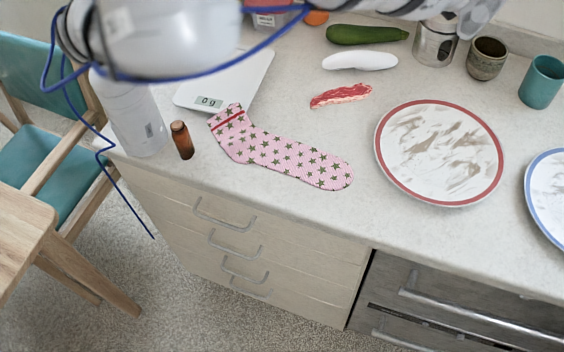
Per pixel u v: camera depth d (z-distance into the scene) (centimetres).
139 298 154.6
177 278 159.1
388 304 101.6
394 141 79.2
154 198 99.8
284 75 91.8
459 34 57.3
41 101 128.5
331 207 72.7
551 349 88.3
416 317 102.2
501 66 84.4
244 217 87.1
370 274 89.9
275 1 93.8
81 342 144.7
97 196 134.5
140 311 150.9
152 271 160.9
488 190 71.3
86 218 132.2
